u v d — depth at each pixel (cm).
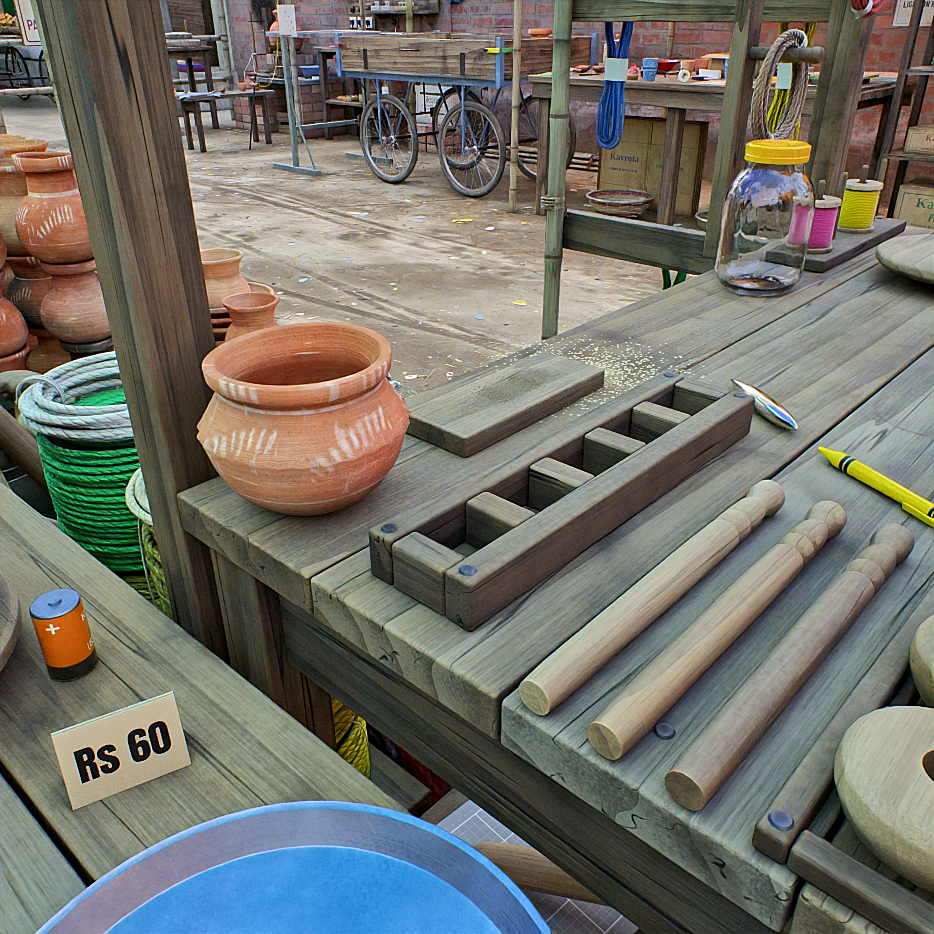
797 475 67.0
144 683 60.9
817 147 142.2
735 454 70.1
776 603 52.7
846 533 59.6
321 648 64.0
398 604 52.7
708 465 68.5
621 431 70.3
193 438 65.2
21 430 136.4
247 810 46.8
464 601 49.3
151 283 58.7
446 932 42.7
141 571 111.9
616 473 59.9
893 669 45.2
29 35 790.4
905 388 82.1
